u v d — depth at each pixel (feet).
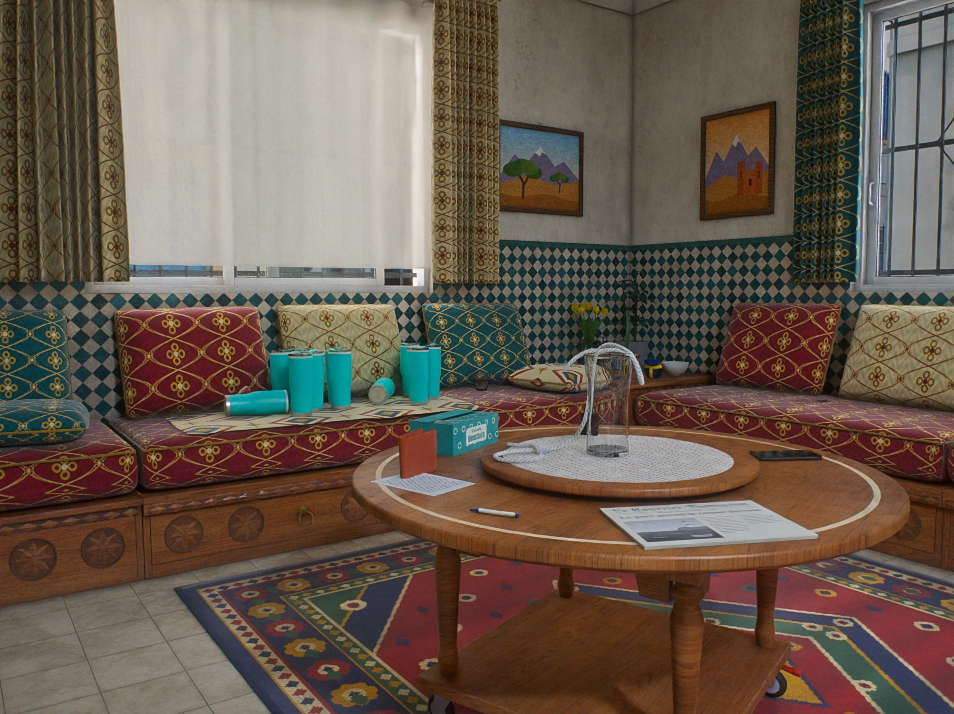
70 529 7.974
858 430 9.372
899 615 7.384
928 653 6.590
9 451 7.747
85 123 9.212
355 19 11.895
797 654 6.612
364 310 11.743
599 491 4.668
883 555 9.139
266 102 10.994
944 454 8.599
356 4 11.783
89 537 8.081
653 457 5.509
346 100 11.715
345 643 6.871
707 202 13.787
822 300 12.090
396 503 4.695
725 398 11.429
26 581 7.768
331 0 11.551
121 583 8.292
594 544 3.922
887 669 6.321
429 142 12.765
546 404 11.537
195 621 7.363
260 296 11.233
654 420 12.099
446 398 11.323
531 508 4.581
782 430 10.237
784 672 6.299
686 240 14.250
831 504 4.628
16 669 6.376
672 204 14.481
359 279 12.235
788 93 12.394
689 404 11.556
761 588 5.846
